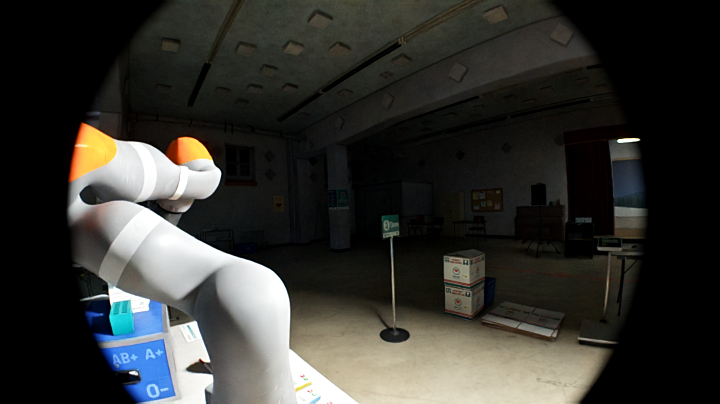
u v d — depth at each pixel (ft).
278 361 1.344
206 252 1.475
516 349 6.682
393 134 32.337
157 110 18.932
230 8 9.908
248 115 23.590
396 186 32.684
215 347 1.206
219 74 15.829
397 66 16.354
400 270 16.738
